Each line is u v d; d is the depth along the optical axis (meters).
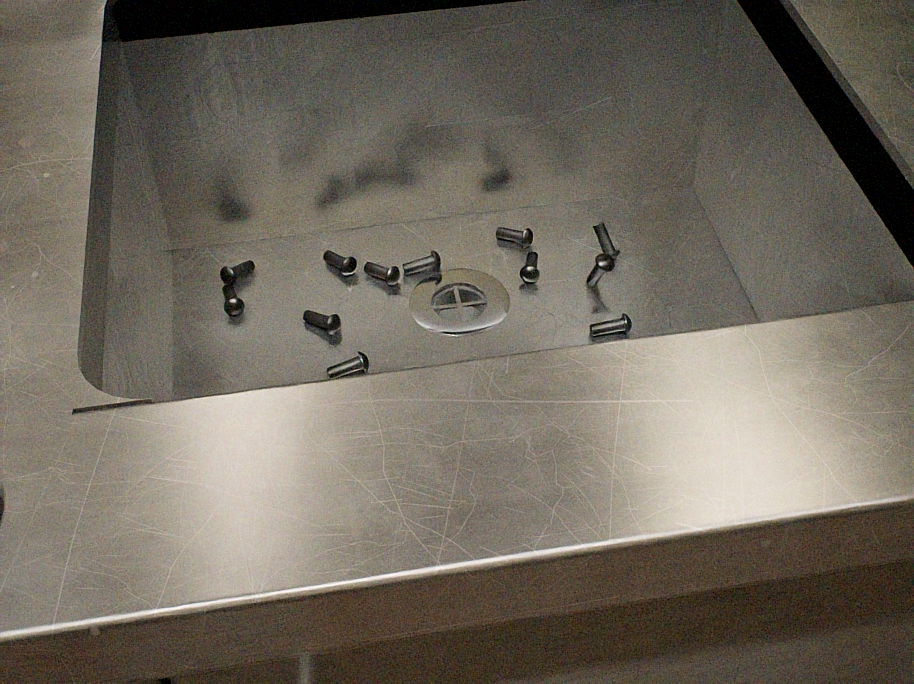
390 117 0.798
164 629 0.403
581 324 0.786
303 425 0.455
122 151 0.674
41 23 0.667
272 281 0.821
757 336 0.484
